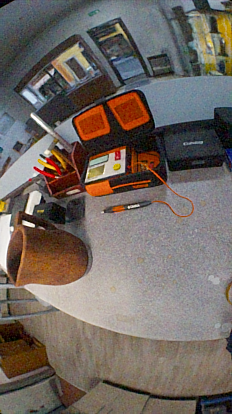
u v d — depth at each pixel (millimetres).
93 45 1555
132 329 207
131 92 220
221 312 150
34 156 440
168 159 255
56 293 317
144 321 206
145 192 304
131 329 207
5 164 2641
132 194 318
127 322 217
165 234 254
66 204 413
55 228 303
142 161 327
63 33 959
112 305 245
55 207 354
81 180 326
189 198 255
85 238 334
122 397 395
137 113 253
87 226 344
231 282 160
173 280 216
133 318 217
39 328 1413
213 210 225
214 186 237
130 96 228
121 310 233
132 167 297
